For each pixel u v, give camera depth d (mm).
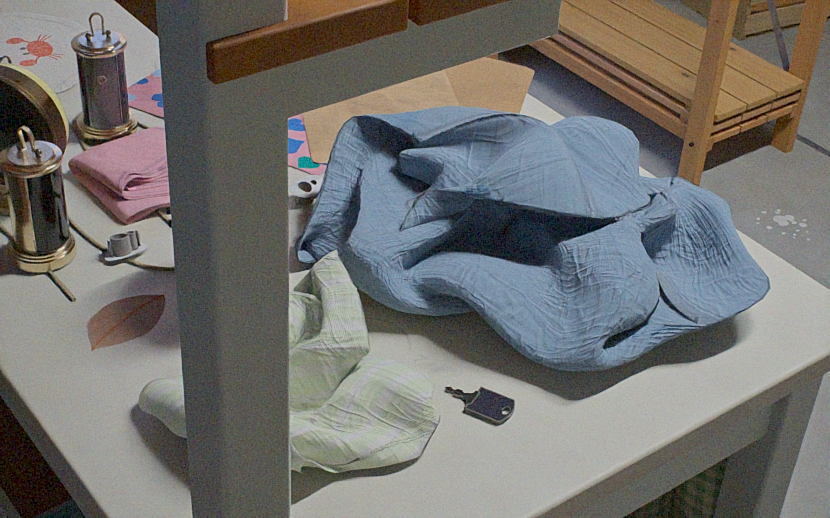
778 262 1205
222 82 577
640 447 999
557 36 3099
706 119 2759
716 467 1279
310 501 937
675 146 3026
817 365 1102
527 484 962
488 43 692
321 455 949
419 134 1188
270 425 725
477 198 1110
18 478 1453
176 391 965
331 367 986
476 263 1088
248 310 668
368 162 1193
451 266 1089
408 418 979
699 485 1308
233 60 574
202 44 569
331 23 597
